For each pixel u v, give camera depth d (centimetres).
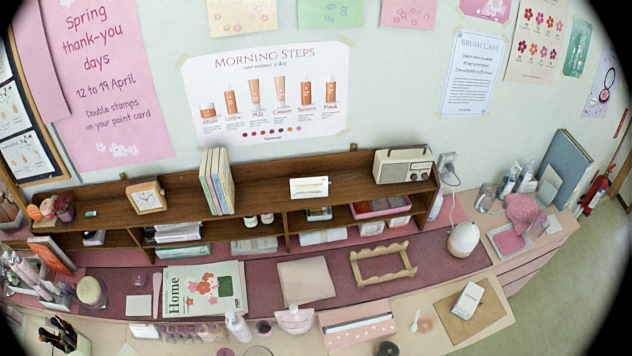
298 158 87.3
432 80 77.5
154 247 85.7
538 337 121.6
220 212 79.4
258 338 77.7
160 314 78.8
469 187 114.6
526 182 104.0
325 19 61.3
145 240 86.5
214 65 65.9
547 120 95.2
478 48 71.0
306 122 81.5
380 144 91.1
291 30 63.4
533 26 65.0
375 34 66.5
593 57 73.5
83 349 61.9
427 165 83.7
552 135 102.2
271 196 85.3
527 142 102.2
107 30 52.7
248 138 82.0
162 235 84.7
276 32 63.2
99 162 77.3
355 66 72.1
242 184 88.9
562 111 92.9
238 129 79.4
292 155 88.7
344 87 75.7
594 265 147.4
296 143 86.0
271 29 61.3
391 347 70.1
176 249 90.7
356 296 84.9
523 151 105.6
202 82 68.2
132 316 76.9
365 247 97.8
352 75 73.8
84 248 82.2
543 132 99.8
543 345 116.3
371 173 91.3
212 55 64.0
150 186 74.9
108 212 80.4
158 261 93.2
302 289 85.8
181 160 83.2
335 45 67.3
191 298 81.7
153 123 72.9
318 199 84.2
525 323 131.5
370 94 78.4
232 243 95.9
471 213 106.1
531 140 101.8
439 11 63.0
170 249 90.5
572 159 91.5
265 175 89.7
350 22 62.5
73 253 92.1
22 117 57.0
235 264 91.2
